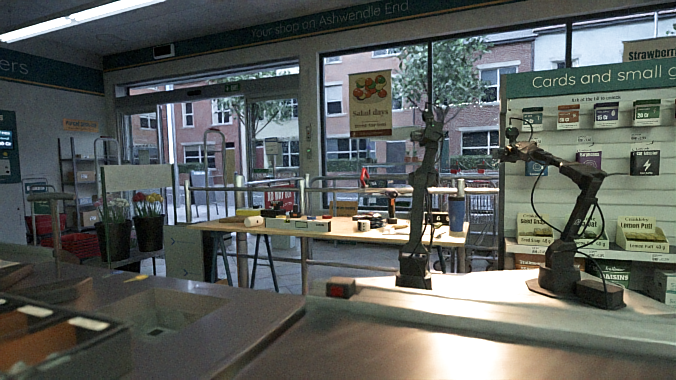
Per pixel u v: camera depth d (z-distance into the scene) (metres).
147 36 5.715
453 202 1.765
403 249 1.243
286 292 3.123
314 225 1.864
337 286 0.619
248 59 5.397
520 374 0.418
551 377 0.411
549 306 0.561
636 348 0.462
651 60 1.649
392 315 0.585
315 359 0.461
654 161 1.598
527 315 0.537
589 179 1.120
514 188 1.938
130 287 0.755
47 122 5.769
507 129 1.544
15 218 4.674
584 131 1.786
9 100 5.297
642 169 1.617
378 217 1.934
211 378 0.426
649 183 1.703
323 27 4.885
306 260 2.533
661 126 1.677
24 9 4.622
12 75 5.315
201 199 7.906
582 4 3.772
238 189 2.701
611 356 0.451
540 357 0.453
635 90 1.695
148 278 0.814
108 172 2.393
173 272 2.538
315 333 0.532
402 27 4.500
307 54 5.023
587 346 0.483
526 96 1.855
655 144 1.597
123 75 6.424
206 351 0.488
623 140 1.728
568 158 1.822
